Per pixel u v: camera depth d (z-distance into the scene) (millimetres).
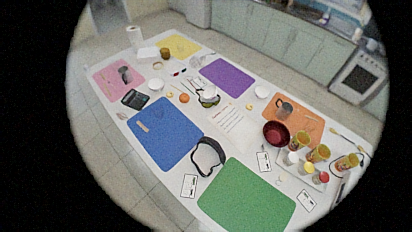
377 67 1555
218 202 575
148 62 1112
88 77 951
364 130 1801
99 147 1306
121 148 1348
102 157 1248
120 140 1401
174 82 1016
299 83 2315
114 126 1491
